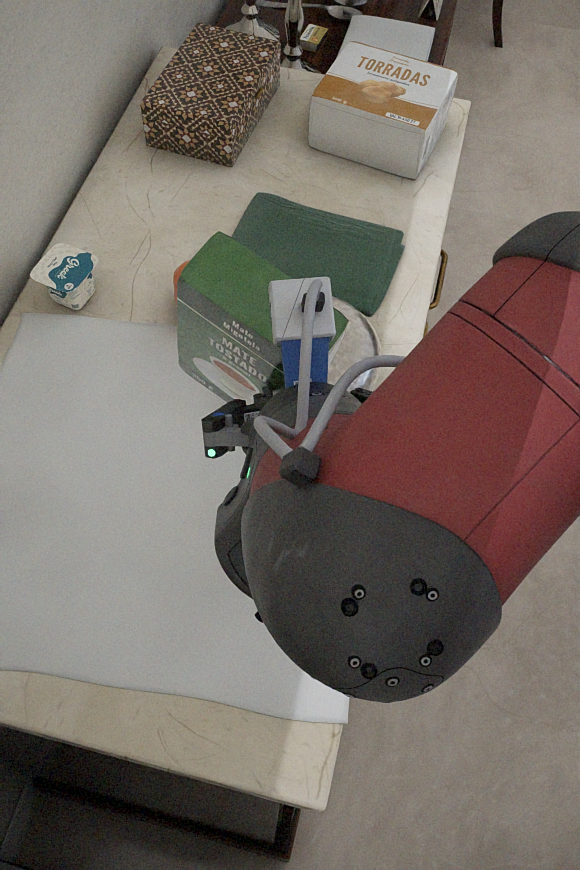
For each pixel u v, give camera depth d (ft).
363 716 5.191
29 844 4.745
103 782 3.727
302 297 1.508
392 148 3.472
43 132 3.140
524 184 7.940
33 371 2.951
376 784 4.976
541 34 9.316
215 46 3.668
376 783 4.979
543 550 0.900
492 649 5.449
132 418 2.856
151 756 2.261
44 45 2.999
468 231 7.568
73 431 2.820
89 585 2.521
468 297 0.915
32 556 2.567
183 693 2.353
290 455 0.906
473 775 5.021
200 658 2.409
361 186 3.535
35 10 2.882
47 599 2.493
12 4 2.729
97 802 4.620
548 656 5.435
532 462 0.829
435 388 0.865
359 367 1.064
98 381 2.937
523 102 8.632
